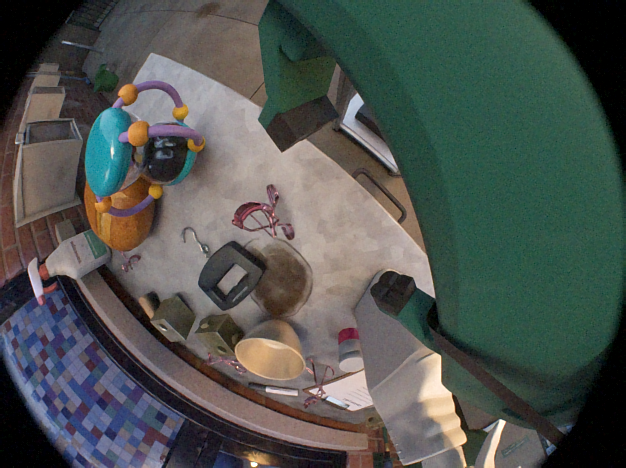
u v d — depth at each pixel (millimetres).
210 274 263
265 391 371
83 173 396
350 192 226
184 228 260
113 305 281
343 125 799
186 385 291
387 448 377
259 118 50
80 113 451
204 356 379
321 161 217
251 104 199
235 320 315
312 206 236
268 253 262
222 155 224
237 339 291
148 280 317
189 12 566
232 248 245
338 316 288
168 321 251
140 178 195
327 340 309
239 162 226
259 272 252
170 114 205
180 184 242
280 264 266
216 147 221
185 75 182
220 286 292
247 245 262
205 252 263
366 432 477
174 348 374
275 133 51
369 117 679
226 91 193
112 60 642
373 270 256
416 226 1053
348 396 374
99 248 271
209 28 677
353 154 964
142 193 202
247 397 401
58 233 204
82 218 335
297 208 239
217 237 263
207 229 261
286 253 260
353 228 240
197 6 544
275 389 374
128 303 352
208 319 294
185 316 298
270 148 217
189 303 318
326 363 333
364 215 233
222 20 652
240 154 222
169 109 202
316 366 339
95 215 158
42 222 162
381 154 817
